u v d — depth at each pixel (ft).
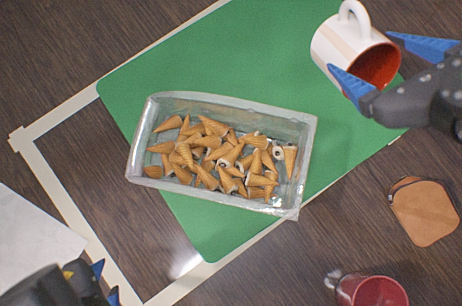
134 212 2.308
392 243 2.285
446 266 2.262
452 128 1.183
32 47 2.495
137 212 2.308
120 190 2.331
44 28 2.520
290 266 2.257
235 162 2.293
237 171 2.250
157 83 2.440
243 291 2.230
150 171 2.189
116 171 2.352
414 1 2.574
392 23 2.543
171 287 2.231
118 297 1.910
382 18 2.549
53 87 2.447
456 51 1.396
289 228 2.297
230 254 2.267
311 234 2.291
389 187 2.345
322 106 2.420
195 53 2.479
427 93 1.260
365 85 1.448
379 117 1.343
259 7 2.541
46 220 2.291
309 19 2.528
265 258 2.265
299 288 2.235
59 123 2.404
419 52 1.559
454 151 2.389
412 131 2.410
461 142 1.224
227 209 2.300
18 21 2.528
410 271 2.256
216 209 2.300
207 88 2.436
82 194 2.325
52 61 2.478
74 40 2.506
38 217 2.294
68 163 2.359
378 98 1.341
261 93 2.433
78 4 2.553
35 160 2.359
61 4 2.552
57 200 2.316
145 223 2.297
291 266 2.257
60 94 2.438
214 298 2.222
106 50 2.494
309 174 2.341
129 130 2.384
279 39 2.500
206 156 2.285
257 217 2.293
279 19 2.526
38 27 2.521
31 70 2.466
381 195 2.336
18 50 2.491
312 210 2.317
